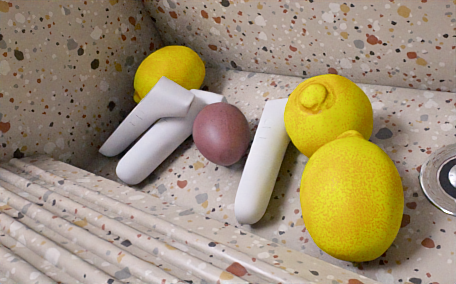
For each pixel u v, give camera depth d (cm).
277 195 40.1
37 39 46.3
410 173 36.5
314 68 48.2
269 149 39.6
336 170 30.0
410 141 38.6
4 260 25.8
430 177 35.4
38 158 46.9
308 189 31.2
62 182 38.7
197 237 29.2
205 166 46.1
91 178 41.4
